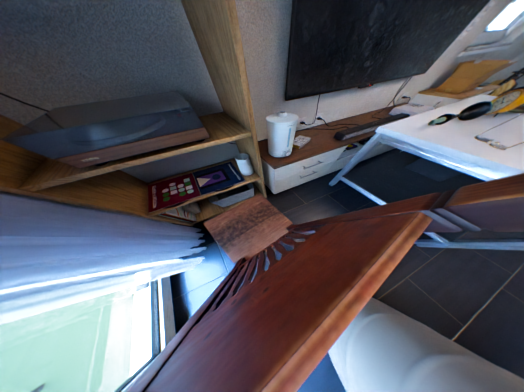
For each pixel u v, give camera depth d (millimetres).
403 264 775
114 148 328
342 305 55
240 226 586
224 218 618
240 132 461
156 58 417
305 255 132
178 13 365
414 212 85
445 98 1131
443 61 1003
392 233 78
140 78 440
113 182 582
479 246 571
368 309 519
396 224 85
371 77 779
